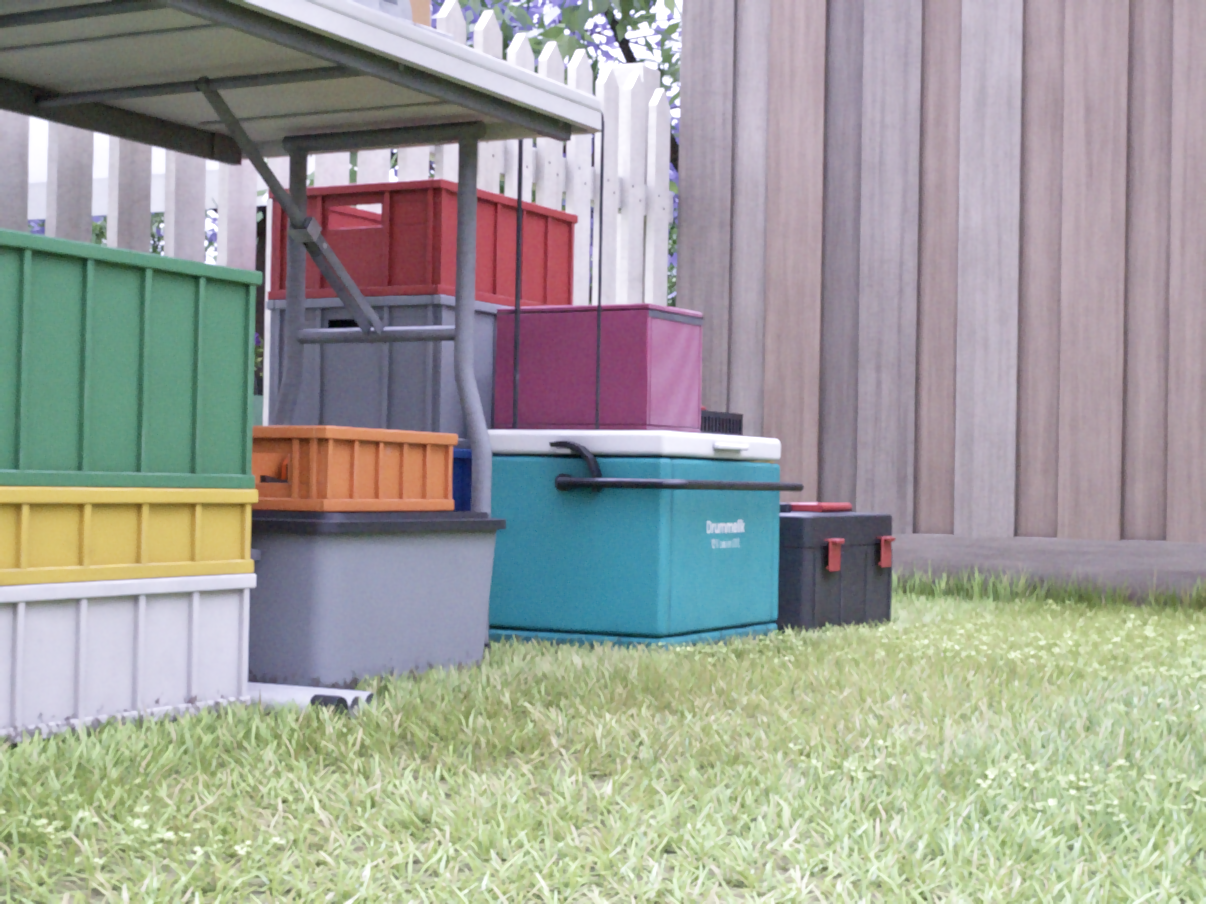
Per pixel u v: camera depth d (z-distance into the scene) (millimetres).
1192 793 1454
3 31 2079
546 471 2646
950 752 1592
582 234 3868
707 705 1926
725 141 4224
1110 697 2096
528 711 1913
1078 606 3702
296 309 2619
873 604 3206
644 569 2575
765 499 2864
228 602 1886
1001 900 1054
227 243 2893
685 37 4274
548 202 3746
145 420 1770
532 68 3687
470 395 2489
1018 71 3928
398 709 1788
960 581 3944
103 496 1719
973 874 1163
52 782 1361
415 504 2257
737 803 1351
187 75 2289
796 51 4152
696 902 1102
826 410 4116
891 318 4040
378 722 1783
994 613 3568
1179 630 2951
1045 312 3905
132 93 2297
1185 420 3761
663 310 2641
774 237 4166
